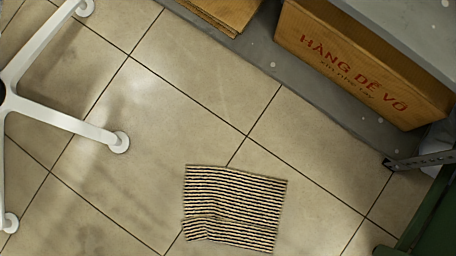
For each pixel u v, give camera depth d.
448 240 1.001
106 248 1.321
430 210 1.182
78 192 1.341
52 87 1.380
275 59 1.278
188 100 1.375
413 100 1.019
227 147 1.359
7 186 1.342
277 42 1.268
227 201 1.338
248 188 1.342
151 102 1.375
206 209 1.334
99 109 1.372
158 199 1.340
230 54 1.392
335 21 0.984
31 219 1.330
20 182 1.344
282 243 1.325
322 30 1.012
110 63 1.389
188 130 1.365
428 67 0.668
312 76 1.272
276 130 1.365
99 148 1.358
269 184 1.344
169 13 1.408
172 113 1.371
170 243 1.324
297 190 1.344
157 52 1.393
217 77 1.384
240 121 1.368
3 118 1.255
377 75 1.033
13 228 1.315
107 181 1.346
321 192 1.343
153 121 1.368
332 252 1.321
